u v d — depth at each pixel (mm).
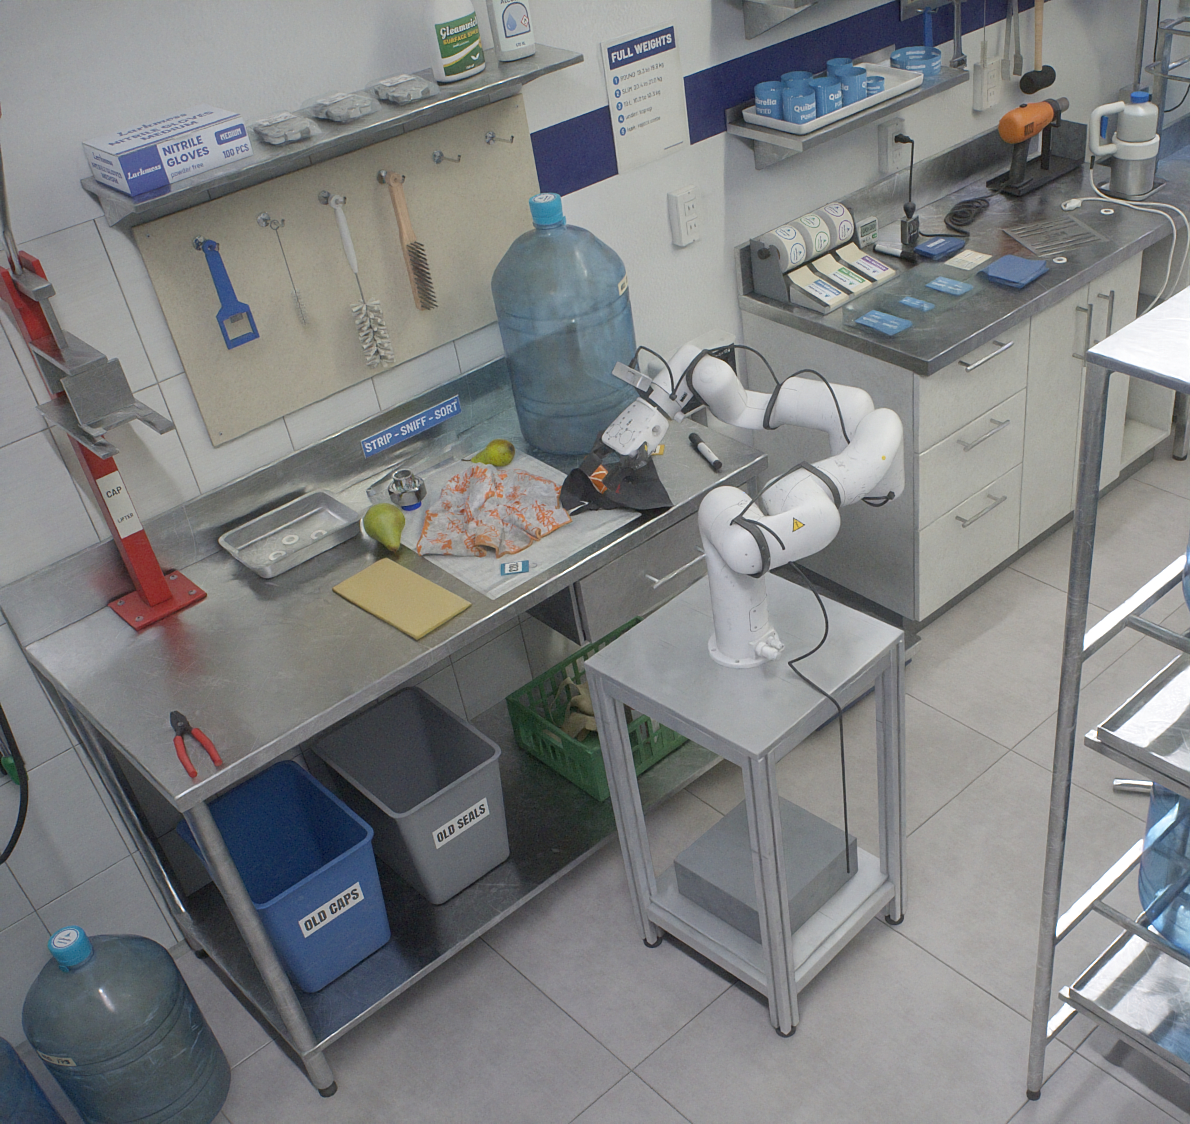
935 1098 2565
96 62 2160
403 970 2709
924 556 3402
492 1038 2749
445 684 3227
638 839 2703
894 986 2770
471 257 2780
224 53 2291
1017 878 2965
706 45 2996
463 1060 2714
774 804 2303
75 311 2293
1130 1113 2509
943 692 3457
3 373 2253
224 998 2881
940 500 3349
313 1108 2655
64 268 2253
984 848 3039
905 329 3153
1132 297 3601
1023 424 3477
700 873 2711
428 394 2841
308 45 2384
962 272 3369
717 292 3327
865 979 2789
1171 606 3654
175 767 2166
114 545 2494
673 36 2916
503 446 2769
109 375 2117
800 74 3136
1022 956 2803
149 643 2431
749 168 3234
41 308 2157
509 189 2777
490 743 2759
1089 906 2317
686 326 3302
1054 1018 2478
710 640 2426
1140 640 3557
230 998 2880
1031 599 3726
